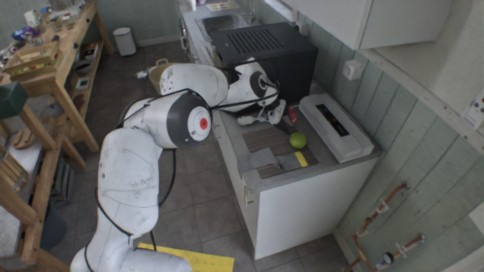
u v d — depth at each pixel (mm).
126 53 3525
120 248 445
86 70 2765
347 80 1187
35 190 1475
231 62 996
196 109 462
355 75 1071
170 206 1857
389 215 1096
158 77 2864
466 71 631
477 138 632
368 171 1137
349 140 988
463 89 654
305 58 1086
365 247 1338
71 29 2261
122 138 416
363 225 1318
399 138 951
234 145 1078
